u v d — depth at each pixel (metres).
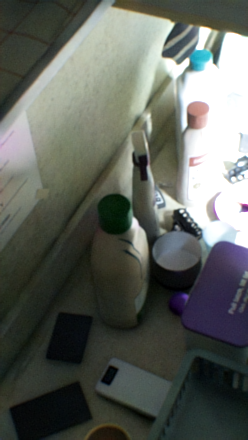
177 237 1.339
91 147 1.311
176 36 1.171
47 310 1.313
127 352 1.244
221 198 1.411
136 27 1.329
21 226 1.151
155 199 1.321
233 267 1.191
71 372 1.228
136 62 1.383
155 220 1.346
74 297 1.327
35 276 1.244
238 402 1.165
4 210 1.075
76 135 1.235
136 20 1.318
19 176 1.085
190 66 1.363
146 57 1.423
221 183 1.481
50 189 1.207
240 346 1.097
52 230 1.268
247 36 1.038
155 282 1.334
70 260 1.341
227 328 1.117
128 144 1.438
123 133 1.438
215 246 1.222
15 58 0.641
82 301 1.320
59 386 1.212
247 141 1.530
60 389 1.199
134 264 1.146
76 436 1.153
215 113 1.387
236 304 1.144
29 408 1.180
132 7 1.099
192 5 1.023
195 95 1.365
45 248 1.264
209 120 1.291
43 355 1.253
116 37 1.260
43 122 1.108
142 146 1.215
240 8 0.988
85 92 1.214
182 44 1.191
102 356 1.243
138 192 1.287
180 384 1.090
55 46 0.657
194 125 1.286
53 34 0.659
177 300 1.256
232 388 1.163
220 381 1.163
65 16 0.674
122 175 1.455
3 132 0.605
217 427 1.140
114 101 1.343
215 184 1.436
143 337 1.260
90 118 1.267
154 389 1.178
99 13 0.702
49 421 1.163
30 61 0.639
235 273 1.183
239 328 1.115
